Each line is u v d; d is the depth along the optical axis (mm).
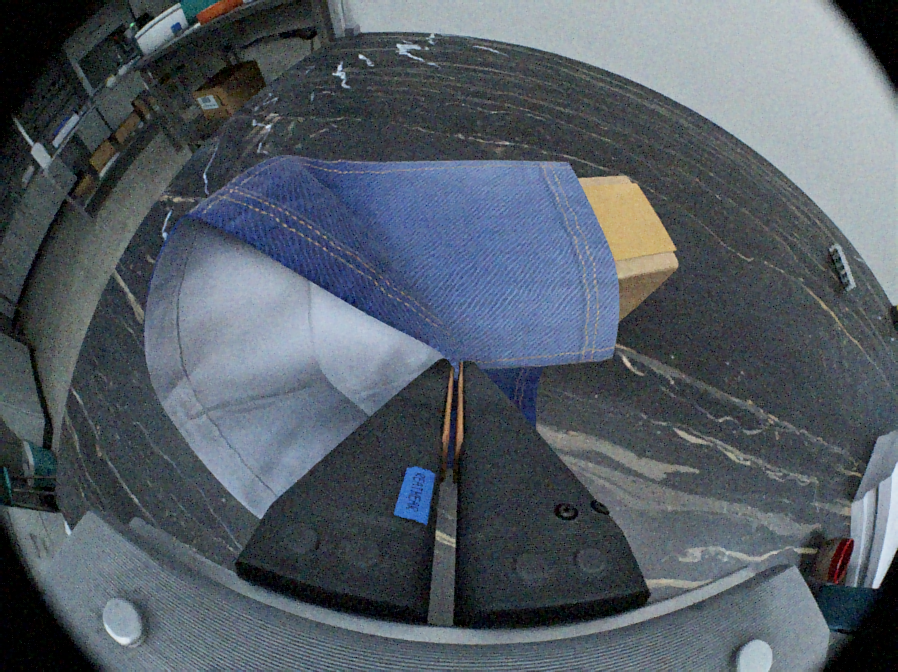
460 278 134
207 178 353
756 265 304
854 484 182
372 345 130
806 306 286
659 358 264
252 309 130
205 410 127
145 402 242
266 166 98
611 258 140
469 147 349
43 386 870
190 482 219
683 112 421
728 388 252
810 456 216
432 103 385
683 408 247
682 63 353
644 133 378
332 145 357
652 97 428
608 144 361
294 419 165
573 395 254
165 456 225
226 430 139
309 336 128
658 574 196
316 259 79
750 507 207
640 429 243
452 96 392
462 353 141
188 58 679
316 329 124
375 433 59
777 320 278
